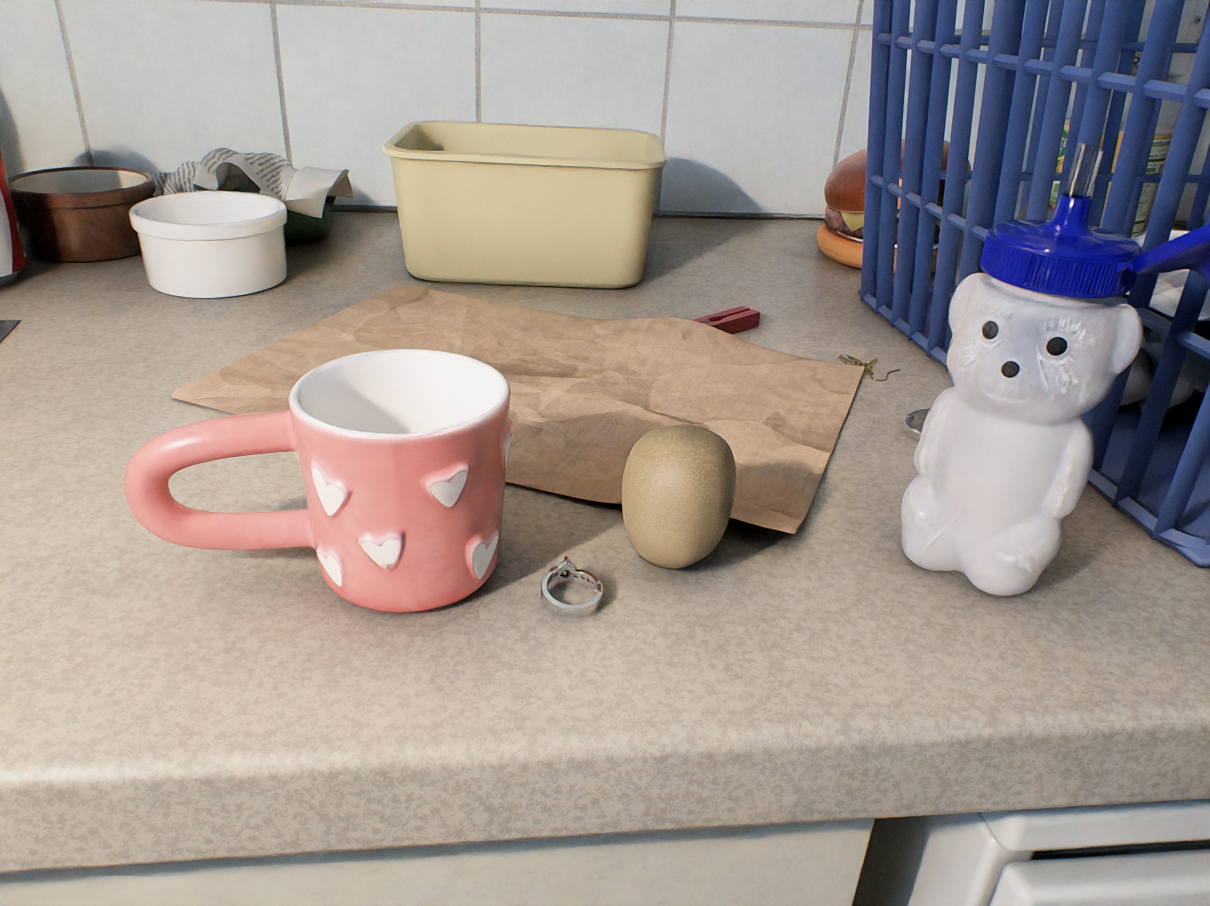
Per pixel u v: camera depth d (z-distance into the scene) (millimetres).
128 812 247
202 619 296
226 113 728
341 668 279
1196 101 319
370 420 328
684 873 331
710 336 520
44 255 610
